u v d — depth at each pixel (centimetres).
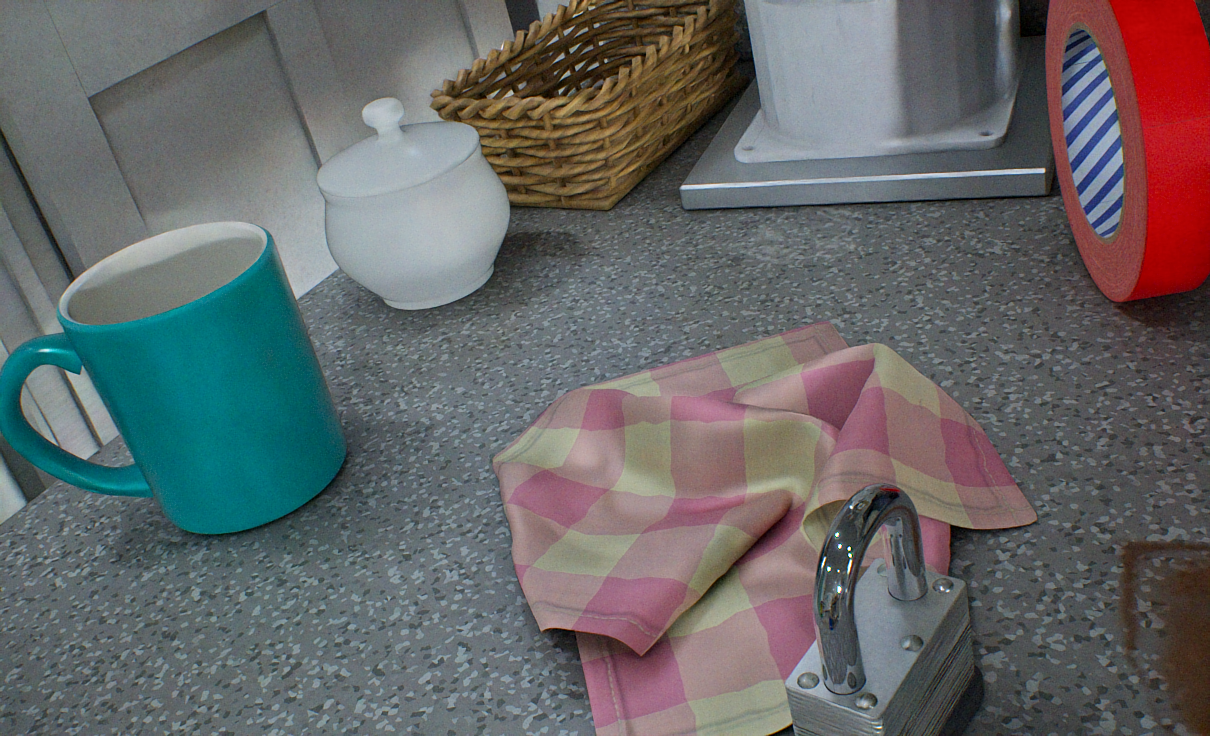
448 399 52.6
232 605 43.9
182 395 43.9
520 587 41.4
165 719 39.7
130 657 42.7
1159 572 35.8
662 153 68.4
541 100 62.8
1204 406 41.5
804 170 60.7
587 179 64.8
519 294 59.3
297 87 190.6
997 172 56.2
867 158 60.2
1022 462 41.1
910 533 30.4
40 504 52.7
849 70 58.4
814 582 28.4
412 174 56.1
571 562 40.2
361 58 202.2
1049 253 51.9
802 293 53.6
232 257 49.2
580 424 47.3
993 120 59.5
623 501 43.6
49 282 166.5
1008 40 61.2
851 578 28.1
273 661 40.9
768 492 41.8
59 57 158.9
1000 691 33.5
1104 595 35.5
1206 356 43.7
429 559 43.7
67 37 159.4
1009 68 61.8
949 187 57.3
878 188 58.5
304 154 195.2
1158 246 41.8
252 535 47.3
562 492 44.2
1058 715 32.4
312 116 193.7
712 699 35.2
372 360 57.0
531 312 57.5
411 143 57.7
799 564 38.7
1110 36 41.6
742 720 34.4
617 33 79.1
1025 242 53.1
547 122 63.1
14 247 160.5
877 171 58.8
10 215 160.9
